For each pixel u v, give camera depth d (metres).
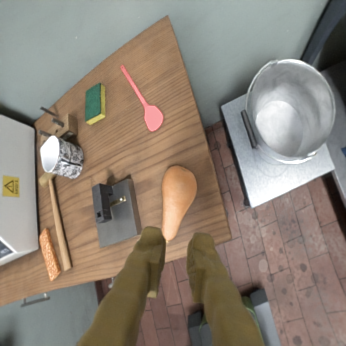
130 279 0.080
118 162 0.445
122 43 0.517
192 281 0.106
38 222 0.525
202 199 0.366
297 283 0.965
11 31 0.375
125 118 0.457
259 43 0.682
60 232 0.461
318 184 1.001
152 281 0.097
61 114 0.554
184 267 1.210
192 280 0.103
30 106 0.567
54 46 0.438
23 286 0.512
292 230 1.019
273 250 1.041
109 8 0.415
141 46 0.477
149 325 1.225
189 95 0.407
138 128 0.439
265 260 1.048
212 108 1.034
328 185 0.981
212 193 0.361
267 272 1.033
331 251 0.929
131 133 0.444
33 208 0.510
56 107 0.571
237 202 1.159
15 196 0.465
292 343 0.927
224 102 1.016
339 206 0.946
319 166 0.640
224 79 0.834
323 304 0.906
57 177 0.518
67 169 0.443
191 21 0.526
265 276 1.033
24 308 0.839
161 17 0.486
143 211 0.404
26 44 0.406
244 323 0.059
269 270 1.031
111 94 0.486
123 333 0.052
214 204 0.356
